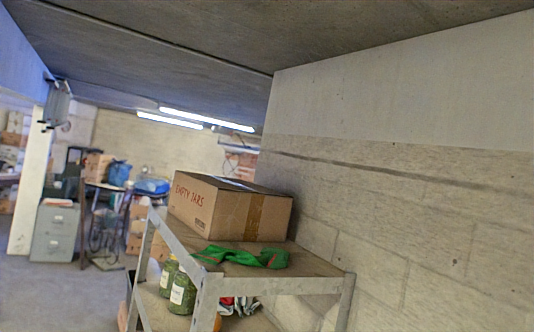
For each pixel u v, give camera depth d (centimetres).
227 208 100.1
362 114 99.4
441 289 70.9
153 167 871.7
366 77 100.4
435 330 70.6
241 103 277.7
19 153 629.4
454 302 68.2
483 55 71.3
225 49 132.9
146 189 672.2
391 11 77.2
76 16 122.1
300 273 85.5
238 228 102.9
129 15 115.1
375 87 96.6
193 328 72.9
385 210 86.6
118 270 480.7
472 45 73.8
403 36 89.2
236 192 101.2
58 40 175.9
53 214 461.5
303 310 107.8
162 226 109.8
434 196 75.7
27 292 376.7
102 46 169.8
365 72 101.1
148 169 872.8
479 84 71.1
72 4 115.3
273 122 144.6
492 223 64.6
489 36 70.9
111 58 196.0
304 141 122.5
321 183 110.4
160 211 123.8
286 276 81.3
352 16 83.5
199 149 861.5
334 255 99.8
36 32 167.6
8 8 135.3
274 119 144.3
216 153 857.6
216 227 98.8
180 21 111.1
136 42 148.9
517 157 62.7
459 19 74.8
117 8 110.6
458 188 71.3
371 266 87.5
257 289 77.4
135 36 139.6
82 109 832.4
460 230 69.5
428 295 73.1
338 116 108.5
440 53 80.3
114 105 656.2
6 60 150.6
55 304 363.8
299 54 121.1
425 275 74.4
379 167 90.6
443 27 80.0
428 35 84.0
